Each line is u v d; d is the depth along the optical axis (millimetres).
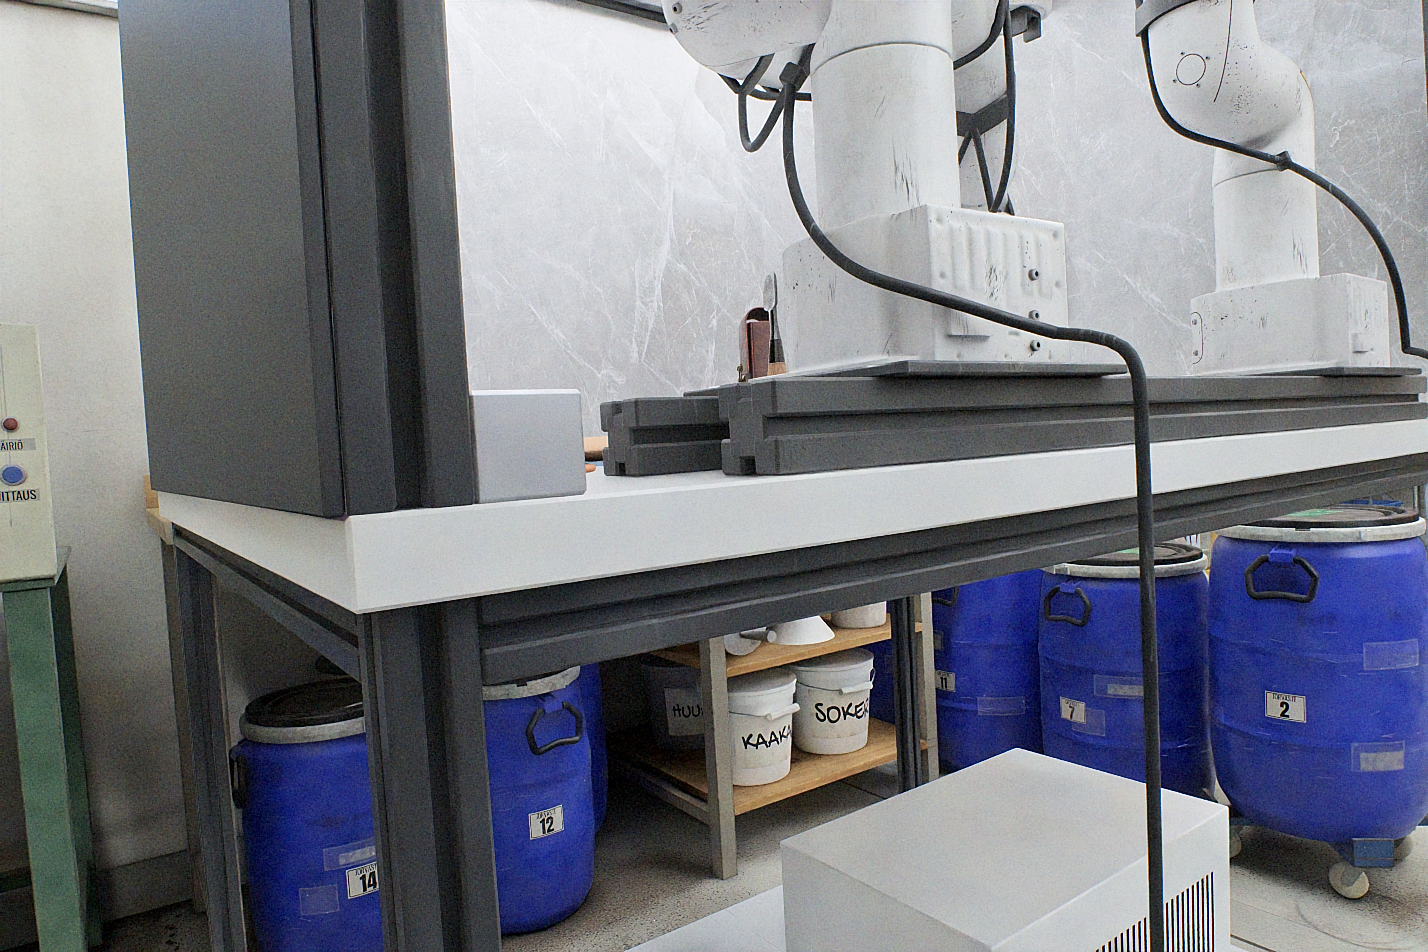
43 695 1172
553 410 298
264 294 308
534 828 1693
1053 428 476
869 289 440
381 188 272
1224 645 1779
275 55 269
